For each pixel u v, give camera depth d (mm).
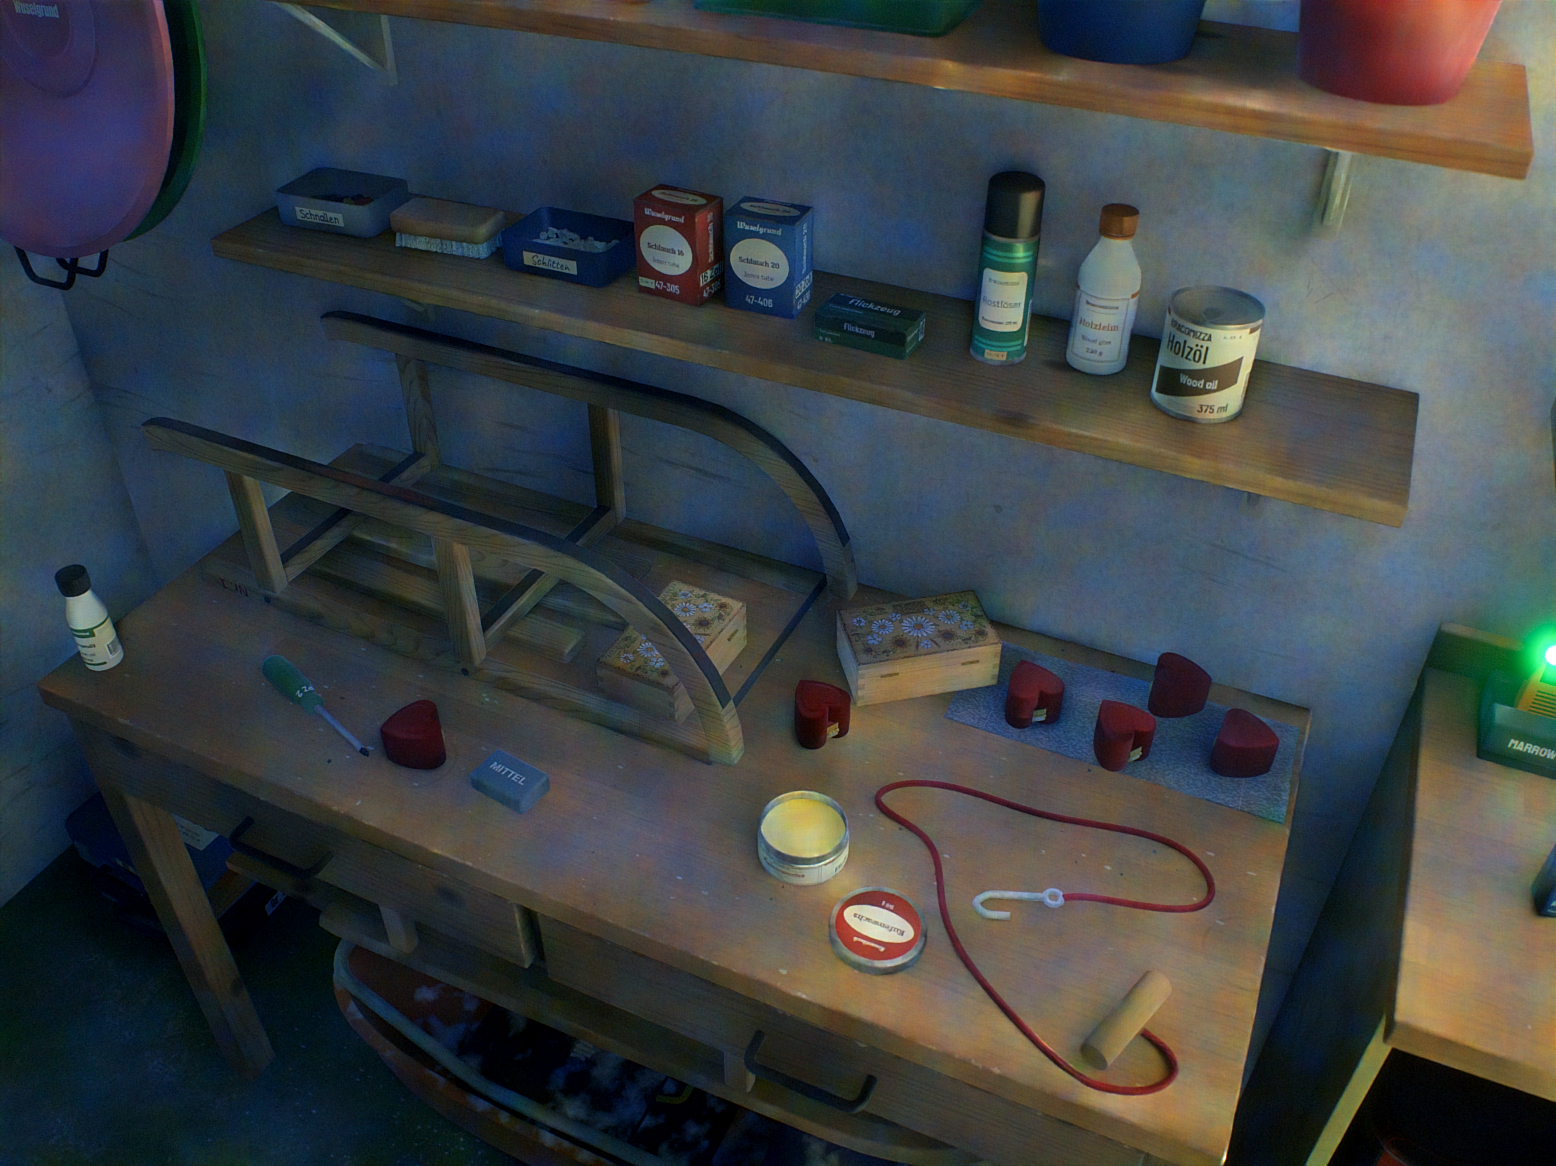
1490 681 1224
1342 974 1283
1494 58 1001
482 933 1293
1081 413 1137
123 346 1958
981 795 1292
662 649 1256
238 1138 1823
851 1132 1426
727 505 1616
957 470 1442
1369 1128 1446
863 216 1317
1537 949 1029
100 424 2087
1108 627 1475
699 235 1253
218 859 2022
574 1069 1830
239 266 1748
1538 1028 970
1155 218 1192
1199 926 1171
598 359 1572
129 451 2108
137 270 1844
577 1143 1780
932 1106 1125
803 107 1277
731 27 1032
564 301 1307
